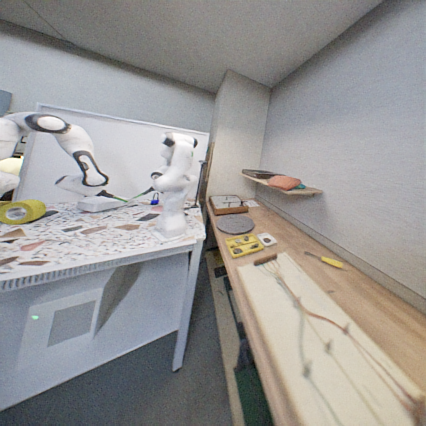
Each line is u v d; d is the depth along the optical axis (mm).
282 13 938
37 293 830
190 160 815
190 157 811
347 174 830
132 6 998
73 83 1485
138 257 585
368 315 475
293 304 464
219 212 1136
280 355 343
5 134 520
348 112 886
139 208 1014
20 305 763
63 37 1366
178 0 926
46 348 588
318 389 297
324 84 1095
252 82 1747
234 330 813
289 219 1172
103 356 612
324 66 1125
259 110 1811
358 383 311
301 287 539
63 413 569
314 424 256
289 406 280
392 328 442
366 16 883
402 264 577
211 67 1596
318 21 965
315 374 318
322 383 305
